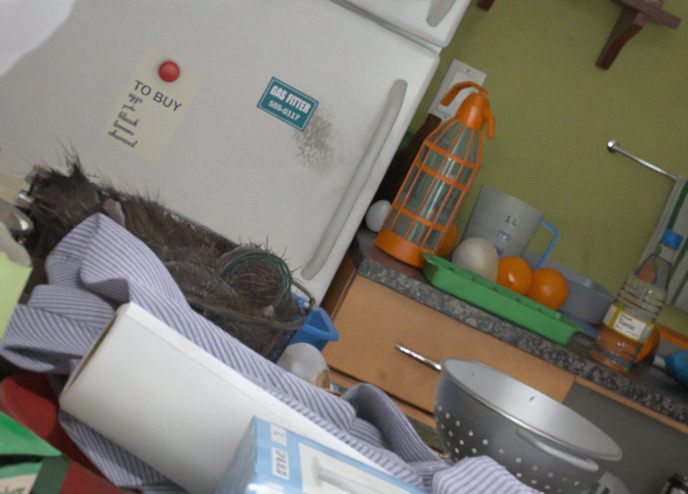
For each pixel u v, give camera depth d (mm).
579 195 3342
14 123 2595
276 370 1088
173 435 875
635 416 3424
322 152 2638
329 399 1107
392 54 2617
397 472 1042
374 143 2587
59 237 1175
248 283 1242
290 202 2649
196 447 876
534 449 1386
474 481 1071
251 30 2595
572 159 3328
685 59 3307
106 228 1117
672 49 3301
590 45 3288
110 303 1052
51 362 998
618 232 3362
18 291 443
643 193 3351
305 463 825
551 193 3338
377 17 2668
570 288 3161
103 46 2583
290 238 2659
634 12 3188
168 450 878
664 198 3356
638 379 2817
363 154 2643
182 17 2584
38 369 970
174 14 2582
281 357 1410
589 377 2763
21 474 583
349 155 2642
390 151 2646
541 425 1536
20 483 586
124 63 2590
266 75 2609
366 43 2611
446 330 2773
